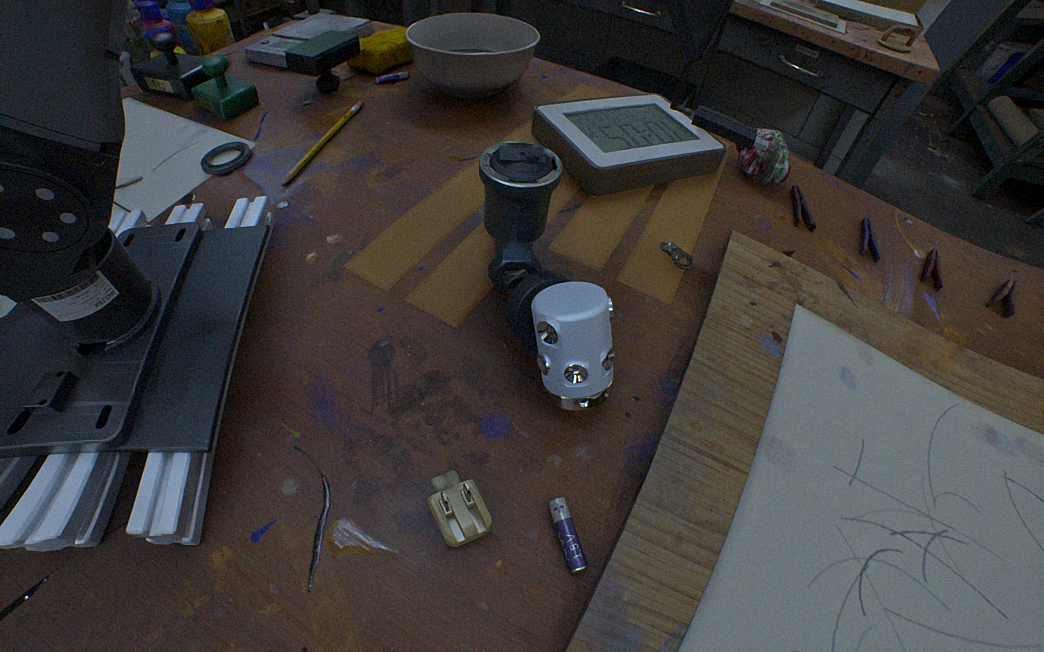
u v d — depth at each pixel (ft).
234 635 0.677
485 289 1.203
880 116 3.948
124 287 0.788
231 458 0.873
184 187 1.379
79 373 0.778
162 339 0.886
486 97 1.838
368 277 1.195
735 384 1.049
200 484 0.795
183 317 0.925
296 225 1.294
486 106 1.788
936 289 1.410
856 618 0.736
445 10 7.605
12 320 0.873
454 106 1.771
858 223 1.601
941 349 1.188
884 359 1.137
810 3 4.451
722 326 1.151
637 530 0.834
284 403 0.963
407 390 1.014
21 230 0.580
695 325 1.196
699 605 0.750
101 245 0.779
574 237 1.351
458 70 1.611
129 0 2.585
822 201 1.653
